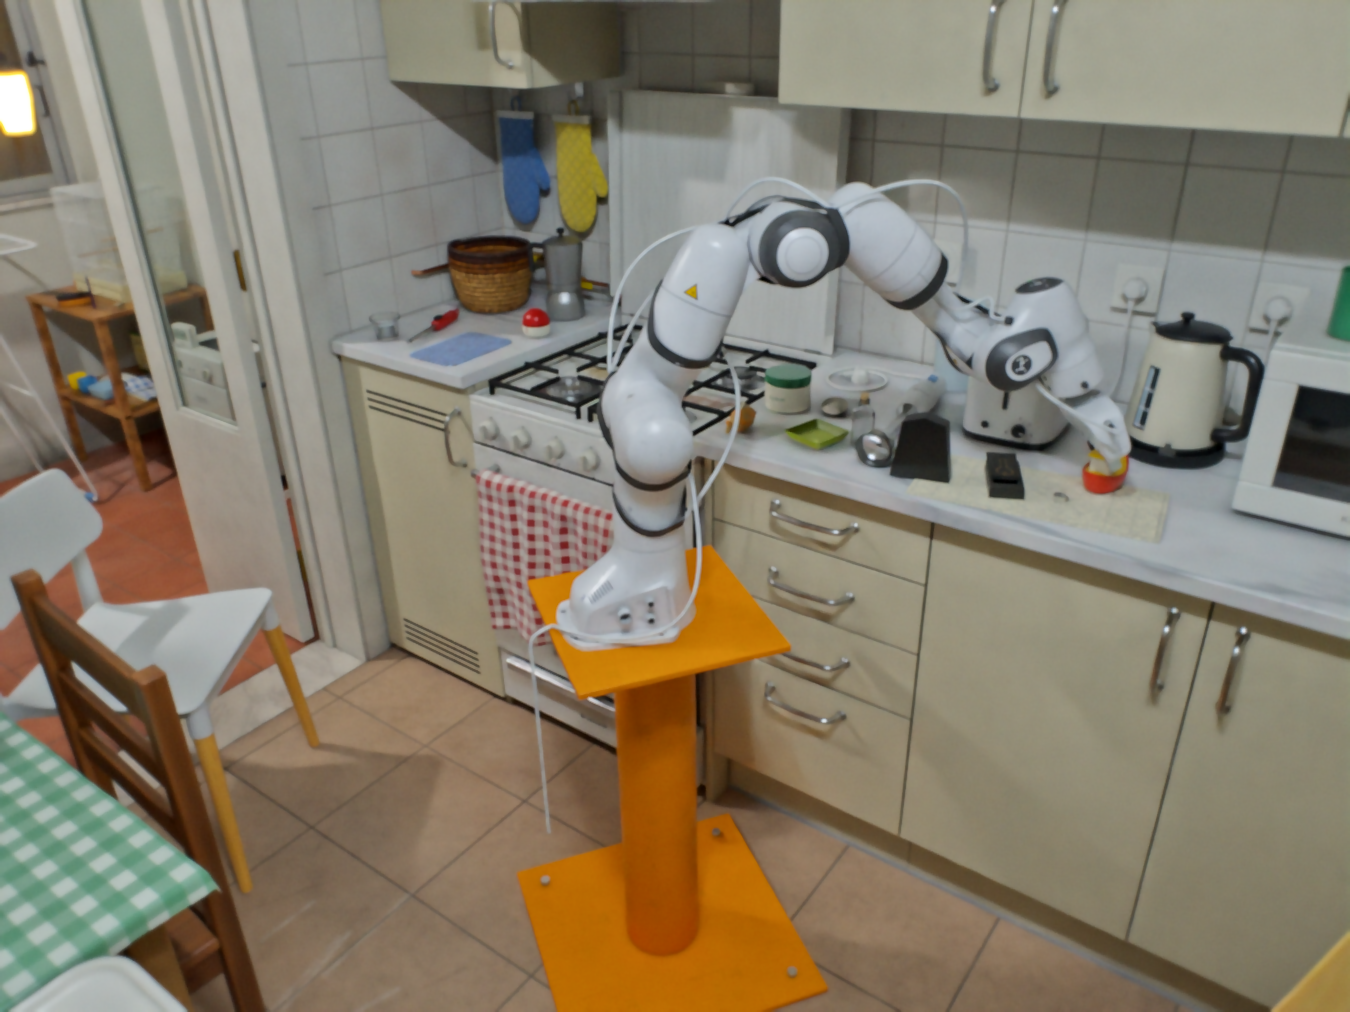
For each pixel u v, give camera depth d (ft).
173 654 6.894
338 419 8.367
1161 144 5.956
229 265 8.028
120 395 11.953
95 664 4.605
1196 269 6.095
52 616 4.793
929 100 5.557
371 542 9.010
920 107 5.600
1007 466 5.659
